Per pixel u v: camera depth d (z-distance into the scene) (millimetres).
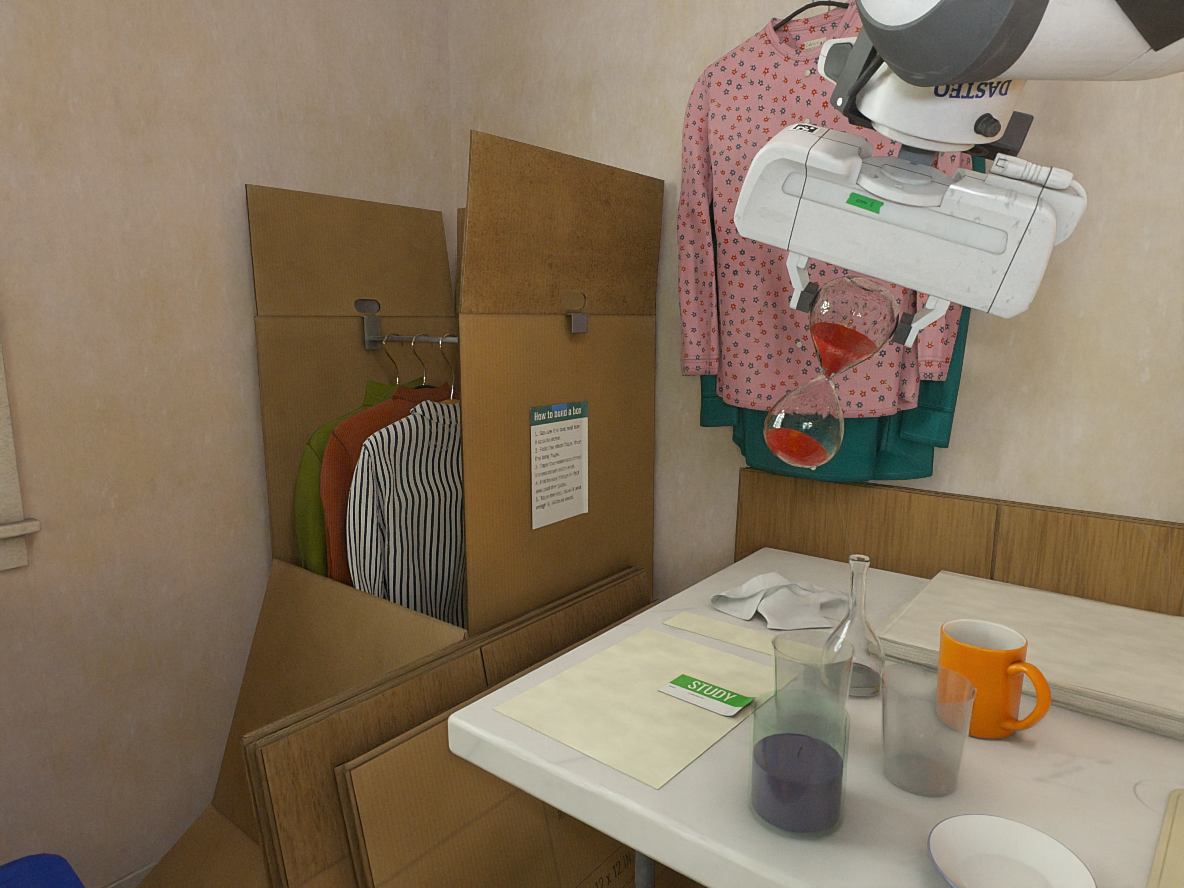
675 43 1457
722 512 1530
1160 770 675
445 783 1026
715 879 587
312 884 904
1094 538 1097
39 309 1237
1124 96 1035
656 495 1628
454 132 1869
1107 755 700
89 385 1306
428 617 1246
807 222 500
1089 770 677
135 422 1371
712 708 788
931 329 1108
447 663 1099
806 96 1181
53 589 1293
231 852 1389
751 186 500
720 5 1389
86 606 1337
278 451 1540
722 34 1394
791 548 1398
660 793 649
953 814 618
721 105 1273
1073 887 515
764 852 575
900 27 294
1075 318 1107
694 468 1558
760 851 577
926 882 543
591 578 1429
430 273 1816
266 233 1491
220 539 1519
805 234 505
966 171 462
